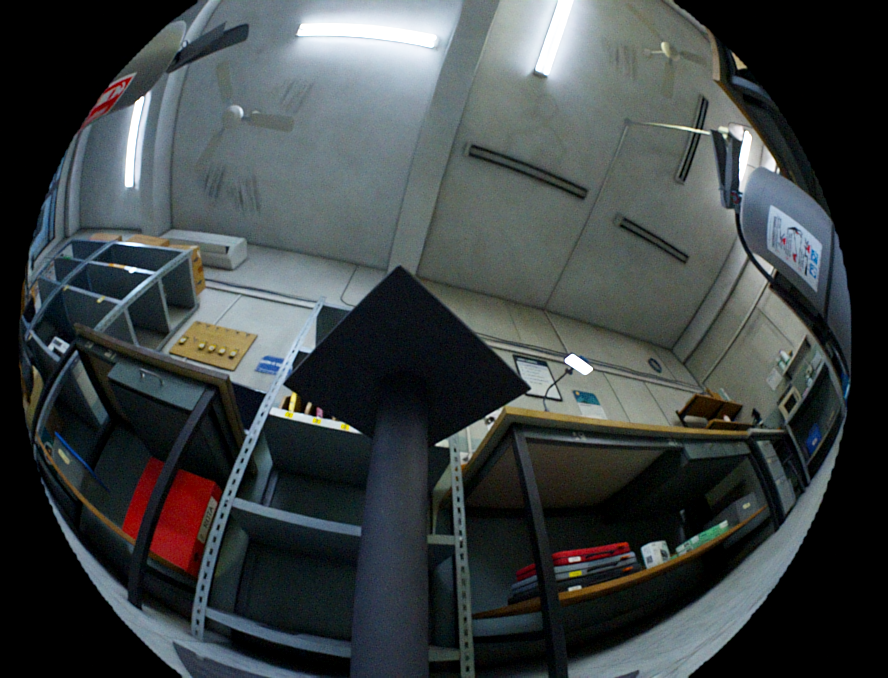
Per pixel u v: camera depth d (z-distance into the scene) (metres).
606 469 1.117
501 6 1.422
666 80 1.387
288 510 1.058
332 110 2.031
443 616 0.878
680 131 1.947
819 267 0.160
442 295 2.875
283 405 1.023
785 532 0.368
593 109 1.989
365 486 1.241
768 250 0.308
